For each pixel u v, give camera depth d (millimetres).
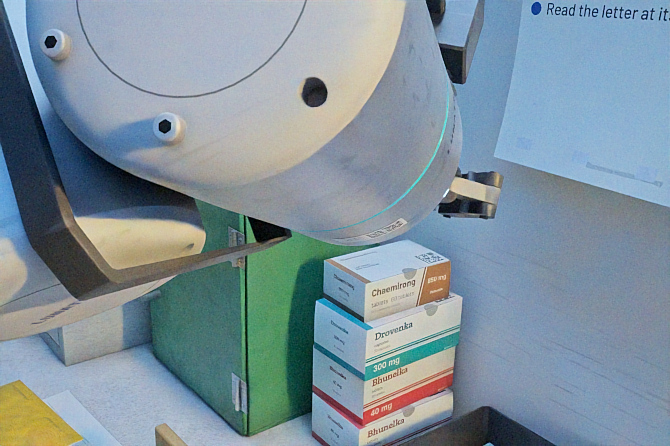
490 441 908
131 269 219
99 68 192
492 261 883
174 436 807
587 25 726
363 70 183
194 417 987
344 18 181
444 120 290
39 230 208
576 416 831
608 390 793
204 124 185
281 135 183
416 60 216
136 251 235
